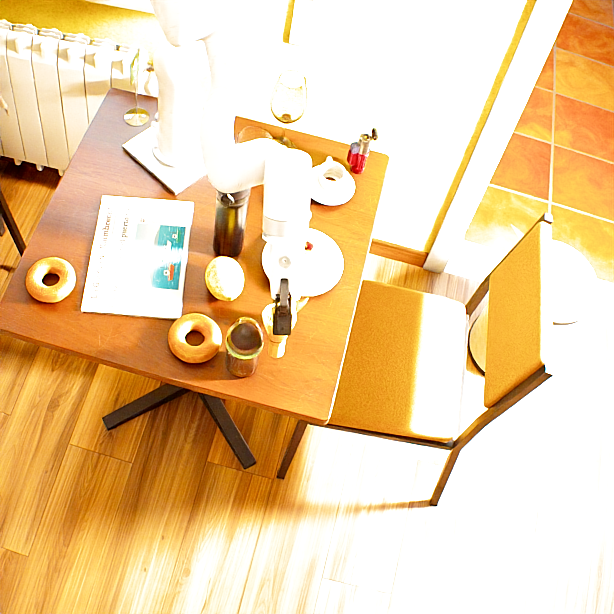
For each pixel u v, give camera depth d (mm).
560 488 2351
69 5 2076
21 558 2050
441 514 2270
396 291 2085
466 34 1890
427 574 2173
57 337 1580
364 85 2109
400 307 2062
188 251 1722
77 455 2225
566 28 3507
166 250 1708
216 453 2285
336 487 2277
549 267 1698
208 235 1749
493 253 2769
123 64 2066
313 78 2129
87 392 2327
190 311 1649
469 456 2374
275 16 1910
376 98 2138
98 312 1618
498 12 1811
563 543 2261
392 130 2224
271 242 1349
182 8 1234
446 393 1953
